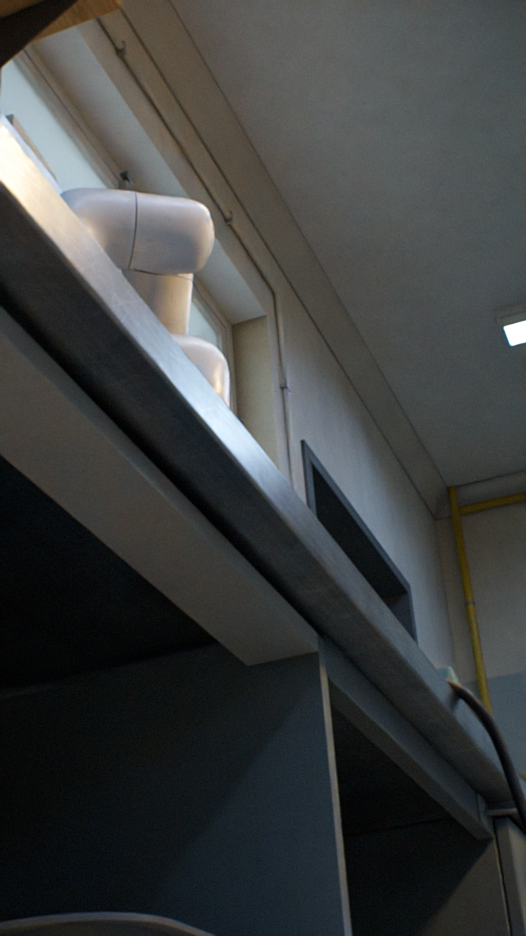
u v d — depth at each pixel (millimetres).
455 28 3046
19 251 597
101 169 2779
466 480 4977
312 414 3604
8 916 984
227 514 835
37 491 793
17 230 584
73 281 619
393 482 4467
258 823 942
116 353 672
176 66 3042
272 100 3207
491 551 4921
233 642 961
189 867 947
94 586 917
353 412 4124
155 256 1305
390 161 3422
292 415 3395
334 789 939
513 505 4975
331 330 3989
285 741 964
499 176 3499
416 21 3020
